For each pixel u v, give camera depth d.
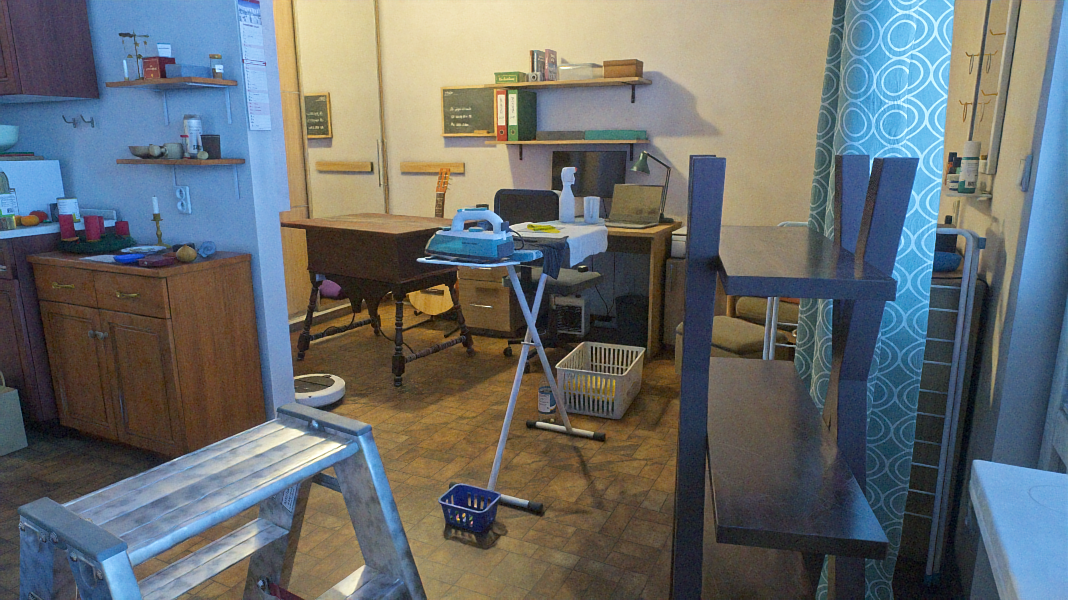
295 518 1.230
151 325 2.436
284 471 0.988
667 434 2.894
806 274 0.866
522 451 2.741
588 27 4.300
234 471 0.989
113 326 2.552
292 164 4.379
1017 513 0.629
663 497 2.379
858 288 0.833
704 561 1.290
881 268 0.981
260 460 1.023
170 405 2.483
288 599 1.276
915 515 1.888
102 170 3.019
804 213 3.967
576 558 2.032
